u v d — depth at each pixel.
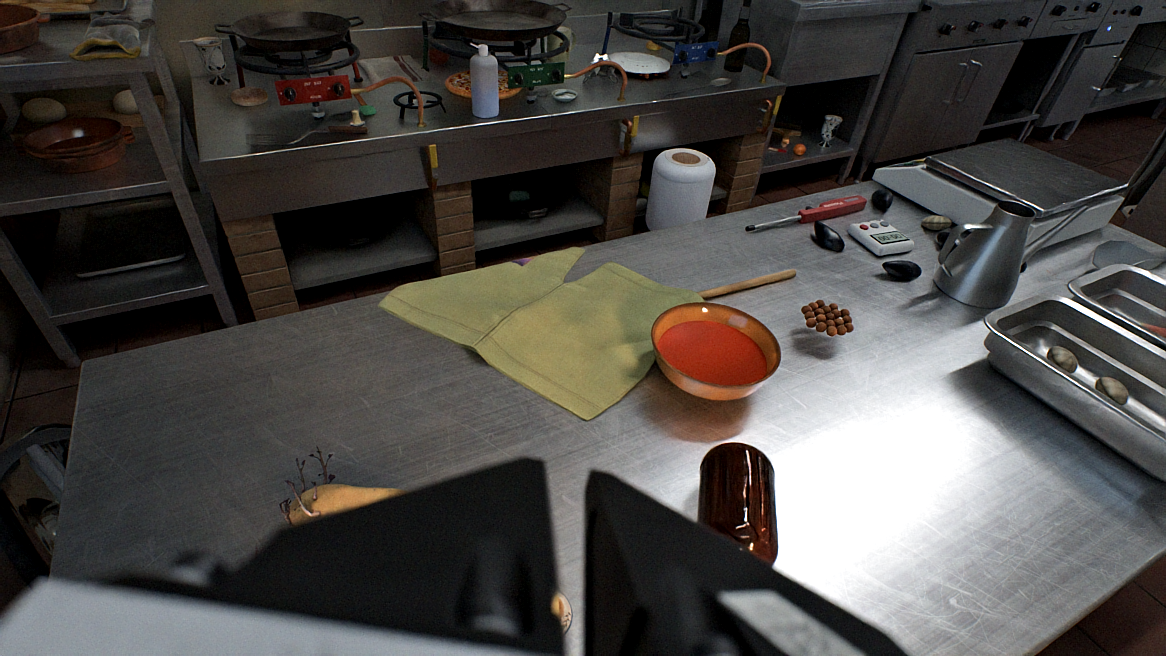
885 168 1.153
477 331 0.755
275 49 1.854
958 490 0.624
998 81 3.146
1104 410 0.659
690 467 0.628
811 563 0.552
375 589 0.058
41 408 1.757
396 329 0.773
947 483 0.631
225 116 1.922
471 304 0.787
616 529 0.087
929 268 0.956
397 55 2.453
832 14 2.473
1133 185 1.933
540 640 0.055
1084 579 0.555
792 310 0.850
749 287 0.881
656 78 2.462
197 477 0.587
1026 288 0.926
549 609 0.061
